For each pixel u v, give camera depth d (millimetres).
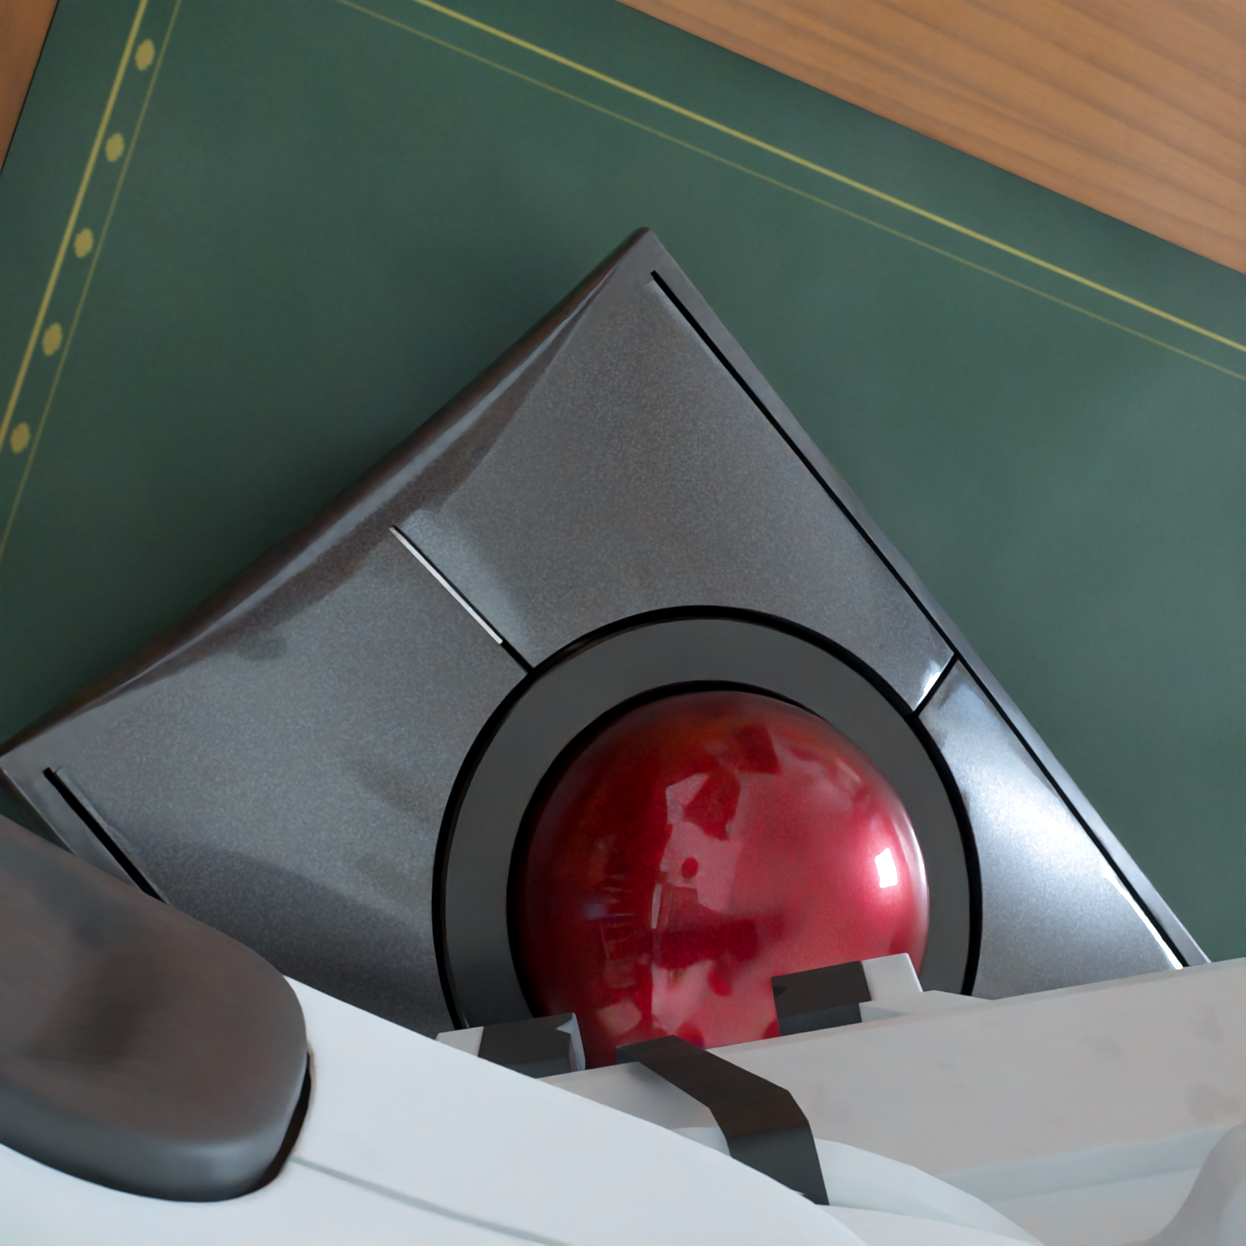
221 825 295
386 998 295
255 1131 79
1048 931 331
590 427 320
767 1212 90
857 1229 99
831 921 287
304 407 333
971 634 366
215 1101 80
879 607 328
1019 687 368
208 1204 76
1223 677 382
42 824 291
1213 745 380
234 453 328
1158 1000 192
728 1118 143
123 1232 71
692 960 284
